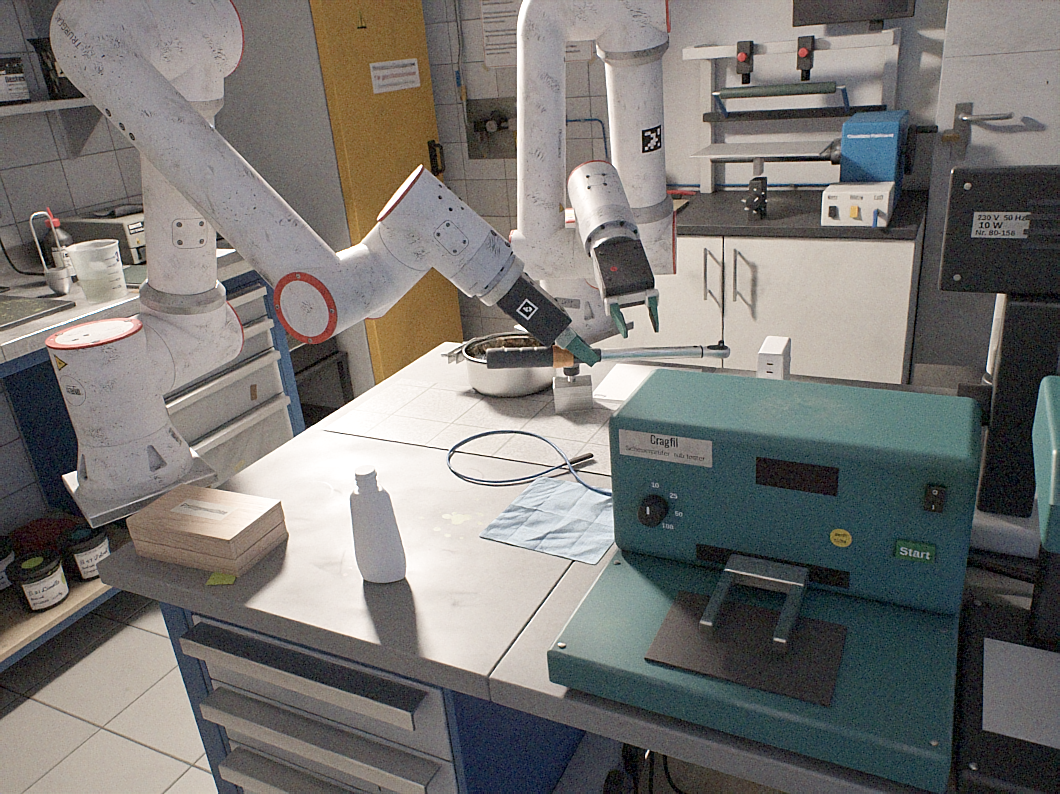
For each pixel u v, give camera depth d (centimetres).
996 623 74.2
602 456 115.3
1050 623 70.4
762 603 77.0
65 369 107.2
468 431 126.4
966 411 74.8
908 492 69.9
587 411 129.4
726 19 291.1
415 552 97.7
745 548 79.1
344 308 89.1
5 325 192.8
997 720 64.1
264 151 306.2
